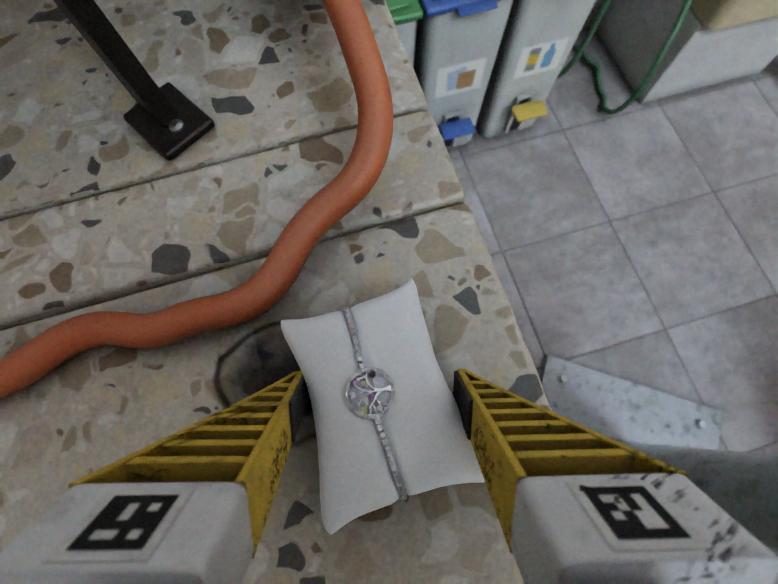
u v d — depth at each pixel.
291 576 0.146
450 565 0.145
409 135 0.201
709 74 1.177
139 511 0.076
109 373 0.169
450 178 0.193
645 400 0.954
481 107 1.131
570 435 0.103
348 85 0.211
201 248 0.185
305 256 0.167
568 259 1.078
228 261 0.185
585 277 1.062
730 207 1.112
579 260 1.077
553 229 1.105
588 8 0.848
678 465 0.643
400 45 0.219
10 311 0.179
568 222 1.111
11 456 0.160
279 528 0.150
